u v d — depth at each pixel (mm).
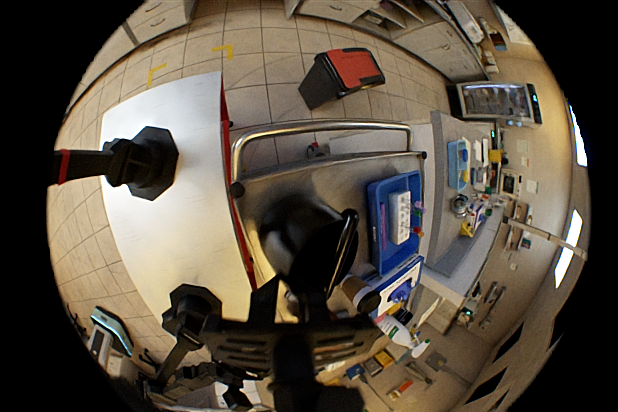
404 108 1483
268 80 900
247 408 134
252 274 962
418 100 1564
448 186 508
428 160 516
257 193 276
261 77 872
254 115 940
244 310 528
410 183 427
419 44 1012
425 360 2526
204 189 391
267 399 847
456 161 438
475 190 746
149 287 341
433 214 559
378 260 410
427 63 1530
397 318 615
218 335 88
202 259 426
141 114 231
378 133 695
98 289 431
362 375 2630
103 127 146
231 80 792
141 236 314
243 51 741
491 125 1394
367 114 1303
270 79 903
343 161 313
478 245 635
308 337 101
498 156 797
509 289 1703
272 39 785
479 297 2324
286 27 778
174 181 344
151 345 789
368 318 128
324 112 1139
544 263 877
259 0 545
